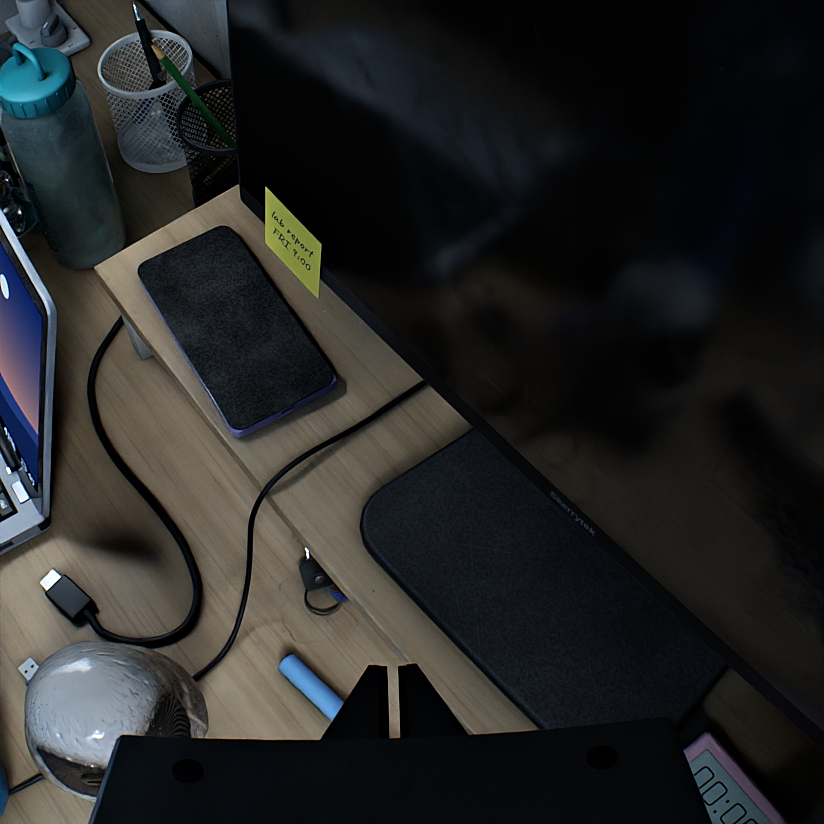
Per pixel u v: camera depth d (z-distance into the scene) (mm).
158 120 979
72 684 497
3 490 716
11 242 609
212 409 660
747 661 417
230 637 655
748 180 306
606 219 369
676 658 527
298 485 623
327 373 665
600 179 361
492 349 472
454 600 559
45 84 734
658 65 315
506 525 588
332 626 665
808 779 482
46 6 1059
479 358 485
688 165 324
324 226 552
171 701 522
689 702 509
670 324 365
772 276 315
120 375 800
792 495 349
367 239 520
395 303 527
